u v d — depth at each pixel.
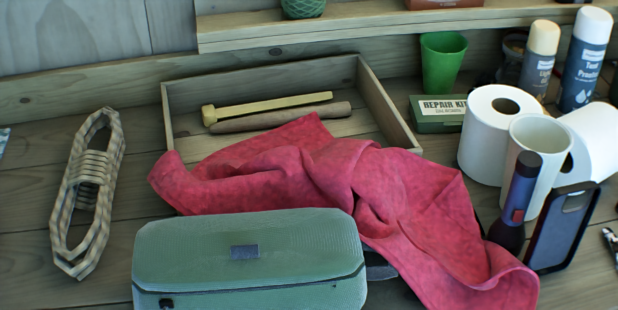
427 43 1.029
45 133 0.971
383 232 0.729
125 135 0.966
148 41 0.976
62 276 0.736
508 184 0.790
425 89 1.045
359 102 1.019
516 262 0.693
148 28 0.963
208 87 0.975
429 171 0.819
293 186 0.779
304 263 0.621
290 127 0.953
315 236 0.651
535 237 0.681
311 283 0.621
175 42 0.988
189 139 0.943
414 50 1.065
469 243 0.755
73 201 0.806
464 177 0.886
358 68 1.017
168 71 0.995
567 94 0.982
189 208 0.750
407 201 0.798
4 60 0.935
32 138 0.961
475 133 0.837
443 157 0.922
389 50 1.055
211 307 0.621
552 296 0.710
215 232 0.653
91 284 0.728
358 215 0.748
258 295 0.619
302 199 0.798
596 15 0.896
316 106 0.973
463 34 1.062
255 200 0.783
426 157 0.922
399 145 0.884
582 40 0.913
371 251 0.699
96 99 0.999
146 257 0.624
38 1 0.886
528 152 0.687
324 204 0.800
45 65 0.960
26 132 0.974
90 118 0.929
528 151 0.689
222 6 0.949
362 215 0.744
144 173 0.894
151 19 0.952
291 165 0.775
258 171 0.794
